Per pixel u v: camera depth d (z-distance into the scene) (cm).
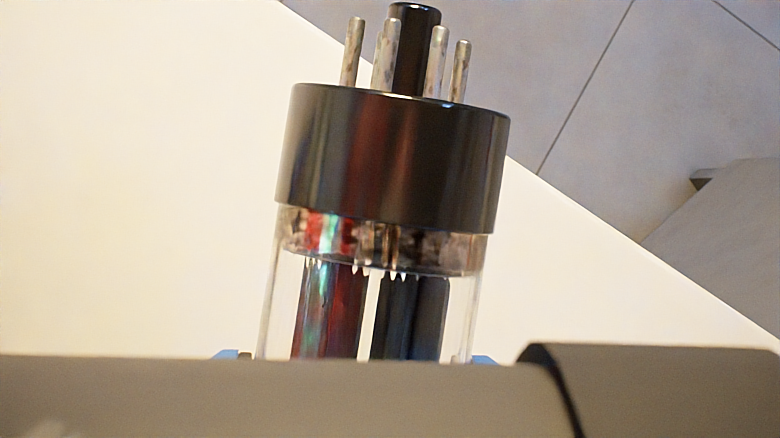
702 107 128.7
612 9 126.2
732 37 130.6
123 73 21.9
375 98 14.5
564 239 24.4
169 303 21.8
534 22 123.2
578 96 124.1
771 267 91.0
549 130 122.8
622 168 125.1
